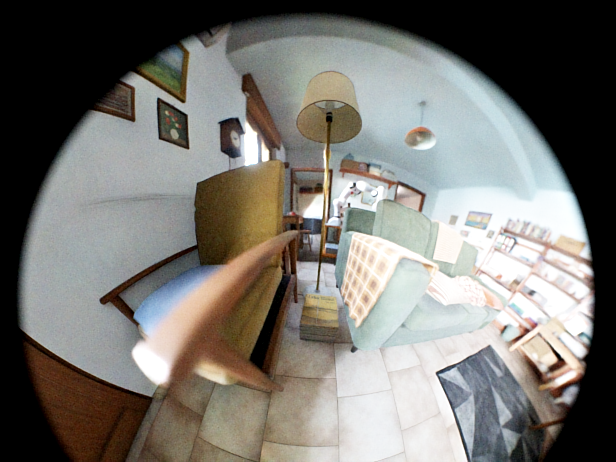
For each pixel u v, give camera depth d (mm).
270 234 455
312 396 425
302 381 486
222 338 98
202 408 289
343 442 248
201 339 60
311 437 274
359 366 540
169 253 356
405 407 312
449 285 263
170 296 178
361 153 1336
